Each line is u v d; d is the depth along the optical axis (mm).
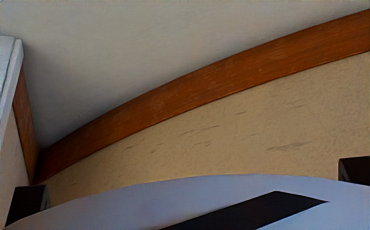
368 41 1621
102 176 1977
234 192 75
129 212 73
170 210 72
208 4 1707
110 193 80
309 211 72
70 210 77
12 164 1985
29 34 1850
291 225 69
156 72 1922
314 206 72
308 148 1587
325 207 73
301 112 1641
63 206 80
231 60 1830
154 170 1842
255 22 1739
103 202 77
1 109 1768
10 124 1917
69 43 1863
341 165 111
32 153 2187
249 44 1802
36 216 80
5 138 1881
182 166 1783
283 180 79
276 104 1692
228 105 1779
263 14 1715
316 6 1677
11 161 1971
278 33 1761
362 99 1570
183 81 1907
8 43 1851
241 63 1805
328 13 1690
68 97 2044
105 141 2023
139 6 1734
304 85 1671
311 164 1564
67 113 2105
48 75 1975
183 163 1786
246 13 1718
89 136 2092
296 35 1742
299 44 1724
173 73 1918
